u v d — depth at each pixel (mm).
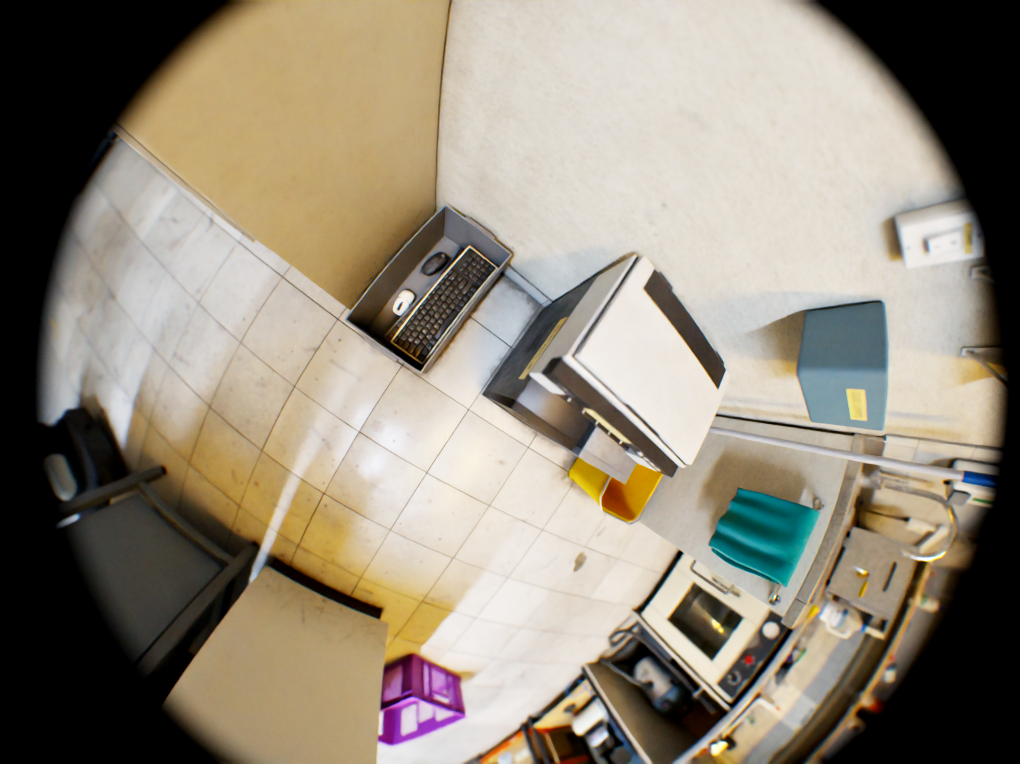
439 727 691
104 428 362
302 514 746
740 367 598
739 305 446
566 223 561
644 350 446
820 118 108
